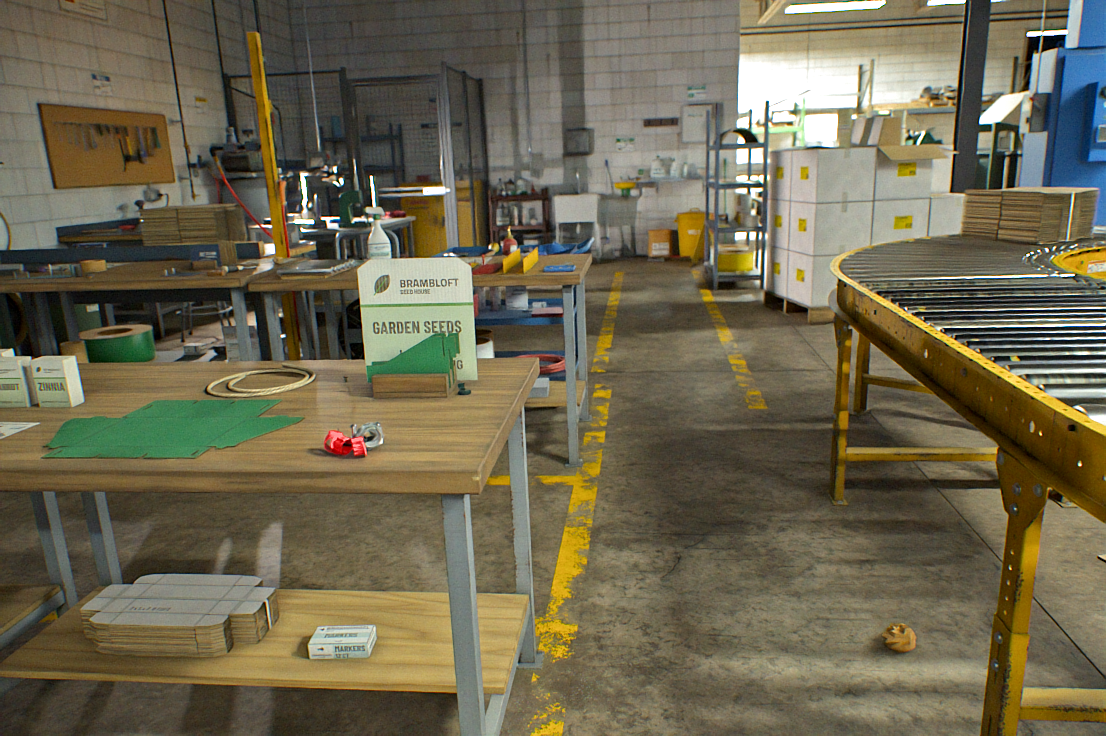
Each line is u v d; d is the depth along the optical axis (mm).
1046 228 3680
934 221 6193
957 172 8364
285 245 4308
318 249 11595
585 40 10480
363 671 1795
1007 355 1809
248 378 1900
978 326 2097
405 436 1445
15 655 1908
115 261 4381
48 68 6412
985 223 3943
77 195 6726
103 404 1728
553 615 2385
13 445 1481
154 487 1338
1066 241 3730
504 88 10743
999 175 11244
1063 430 1444
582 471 3484
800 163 6231
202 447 1420
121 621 1883
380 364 1737
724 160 10665
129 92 7420
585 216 10475
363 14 10683
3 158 5953
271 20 10271
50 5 6440
